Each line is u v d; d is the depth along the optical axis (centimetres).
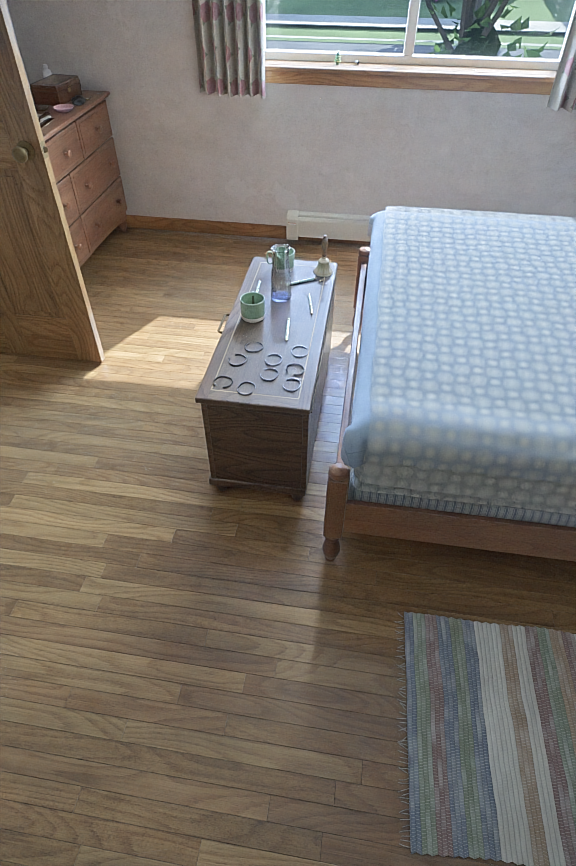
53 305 245.7
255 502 206.4
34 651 166.3
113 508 204.3
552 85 279.7
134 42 296.3
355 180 327.5
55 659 164.6
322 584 182.4
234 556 189.8
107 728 151.3
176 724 152.0
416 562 188.3
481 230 222.6
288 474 195.4
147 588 181.2
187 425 235.5
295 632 170.7
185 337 281.0
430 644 167.5
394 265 201.8
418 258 206.4
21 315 252.4
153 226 366.5
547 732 150.2
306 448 184.9
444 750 147.1
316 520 200.7
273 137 318.2
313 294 219.3
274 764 145.2
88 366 264.1
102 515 202.1
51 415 239.8
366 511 164.4
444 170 316.2
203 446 226.8
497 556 190.0
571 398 150.4
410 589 181.1
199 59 292.1
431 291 189.3
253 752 147.1
